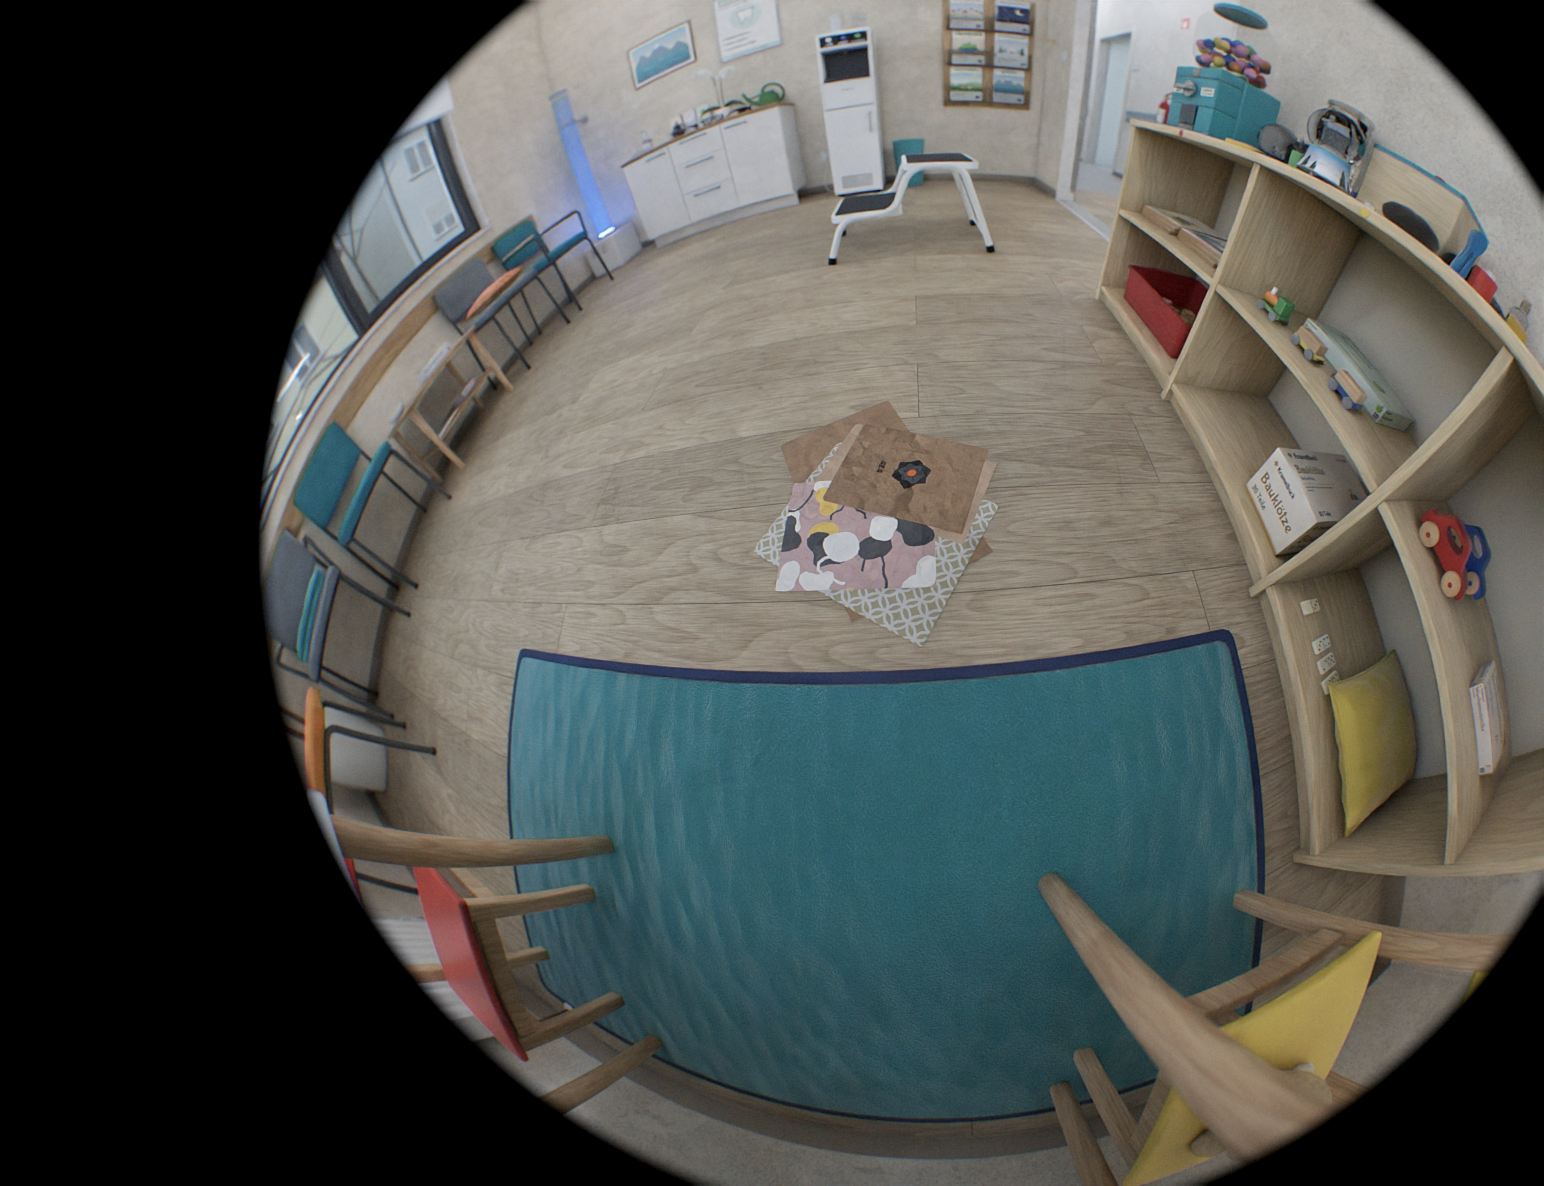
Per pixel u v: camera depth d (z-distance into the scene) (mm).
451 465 851
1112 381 811
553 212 1078
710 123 1134
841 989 280
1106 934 198
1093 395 783
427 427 544
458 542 624
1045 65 1162
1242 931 279
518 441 829
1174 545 607
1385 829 218
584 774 395
